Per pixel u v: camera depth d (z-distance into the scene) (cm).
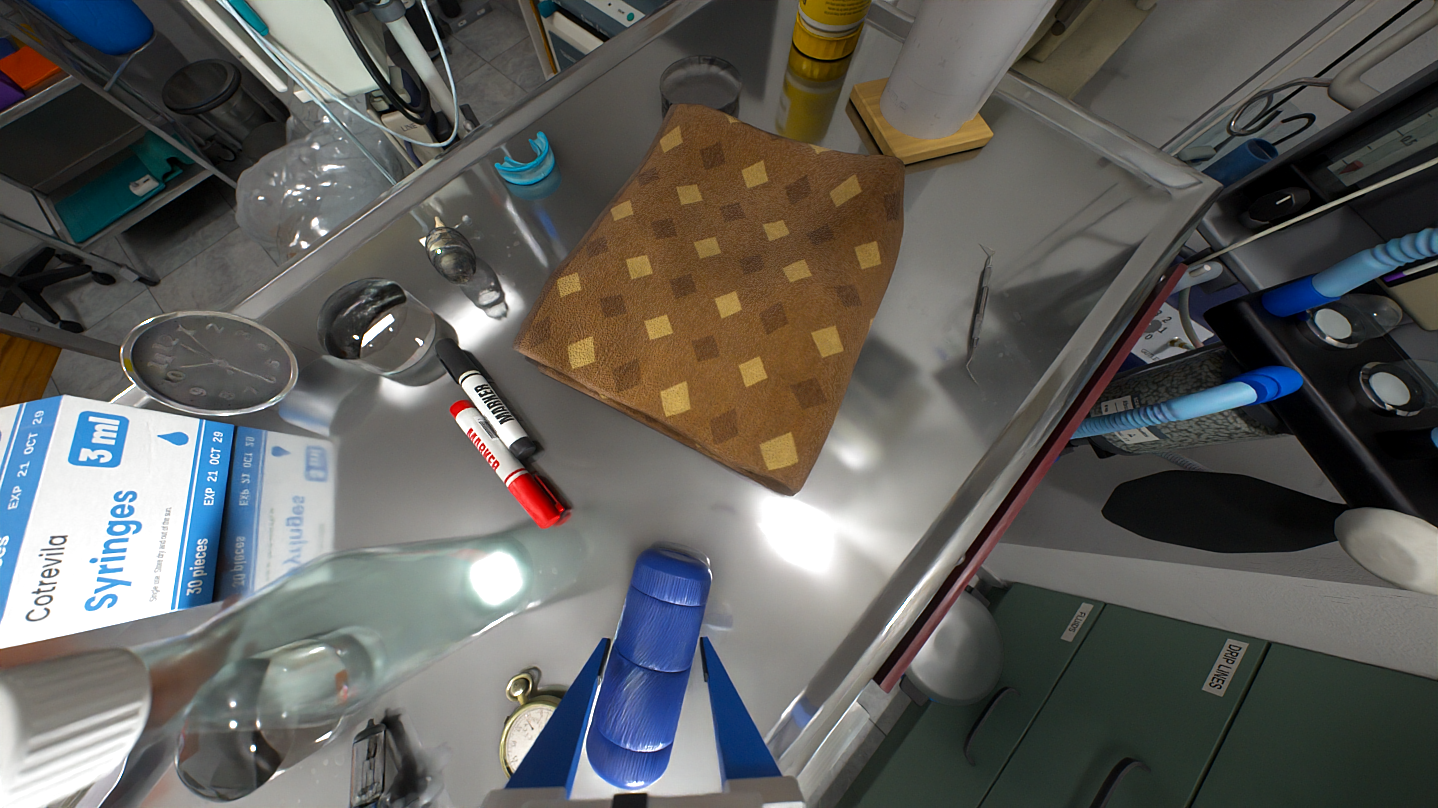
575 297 28.7
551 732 15.1
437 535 26.7
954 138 34.1
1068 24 45.1
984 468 26.9
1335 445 27.3
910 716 100.7
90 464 21.4
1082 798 57.5
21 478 19.6
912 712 101.2
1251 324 29.7
